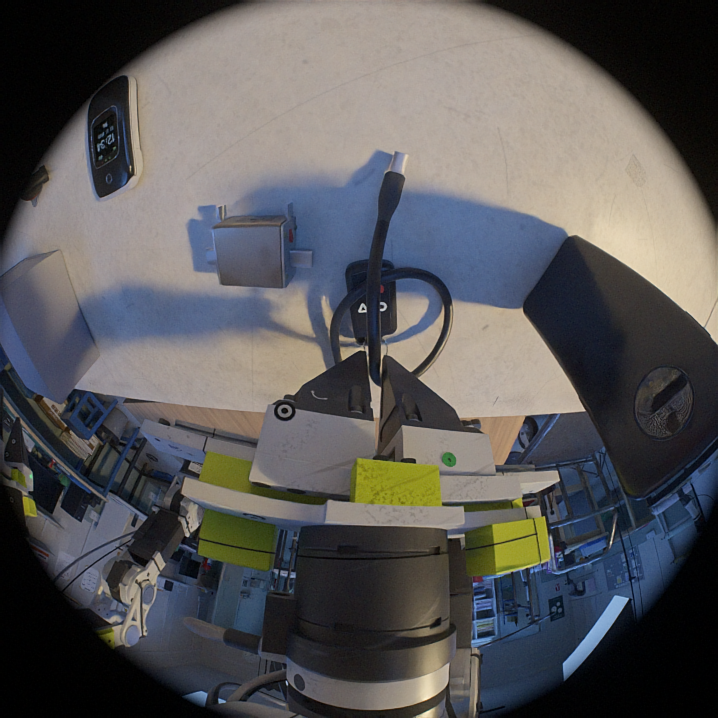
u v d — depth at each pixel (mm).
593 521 2077
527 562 71
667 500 1463
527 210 149
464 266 183
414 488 79
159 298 209
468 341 226
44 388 169
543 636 2260
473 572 79
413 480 80
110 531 1456
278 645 51
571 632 2108
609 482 2427
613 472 2163
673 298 162
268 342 238
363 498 74
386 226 141
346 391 121
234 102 108
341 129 126
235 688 85
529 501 1918
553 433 1102
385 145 133
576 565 847
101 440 1728
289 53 88
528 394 266
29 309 130
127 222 157
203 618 2685
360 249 180
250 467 89
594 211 136
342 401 114
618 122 81
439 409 125
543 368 241
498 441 454
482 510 96
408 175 145
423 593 60
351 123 124
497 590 3037
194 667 1746
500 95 99
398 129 125
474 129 119
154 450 2179
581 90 76
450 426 114
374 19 70
